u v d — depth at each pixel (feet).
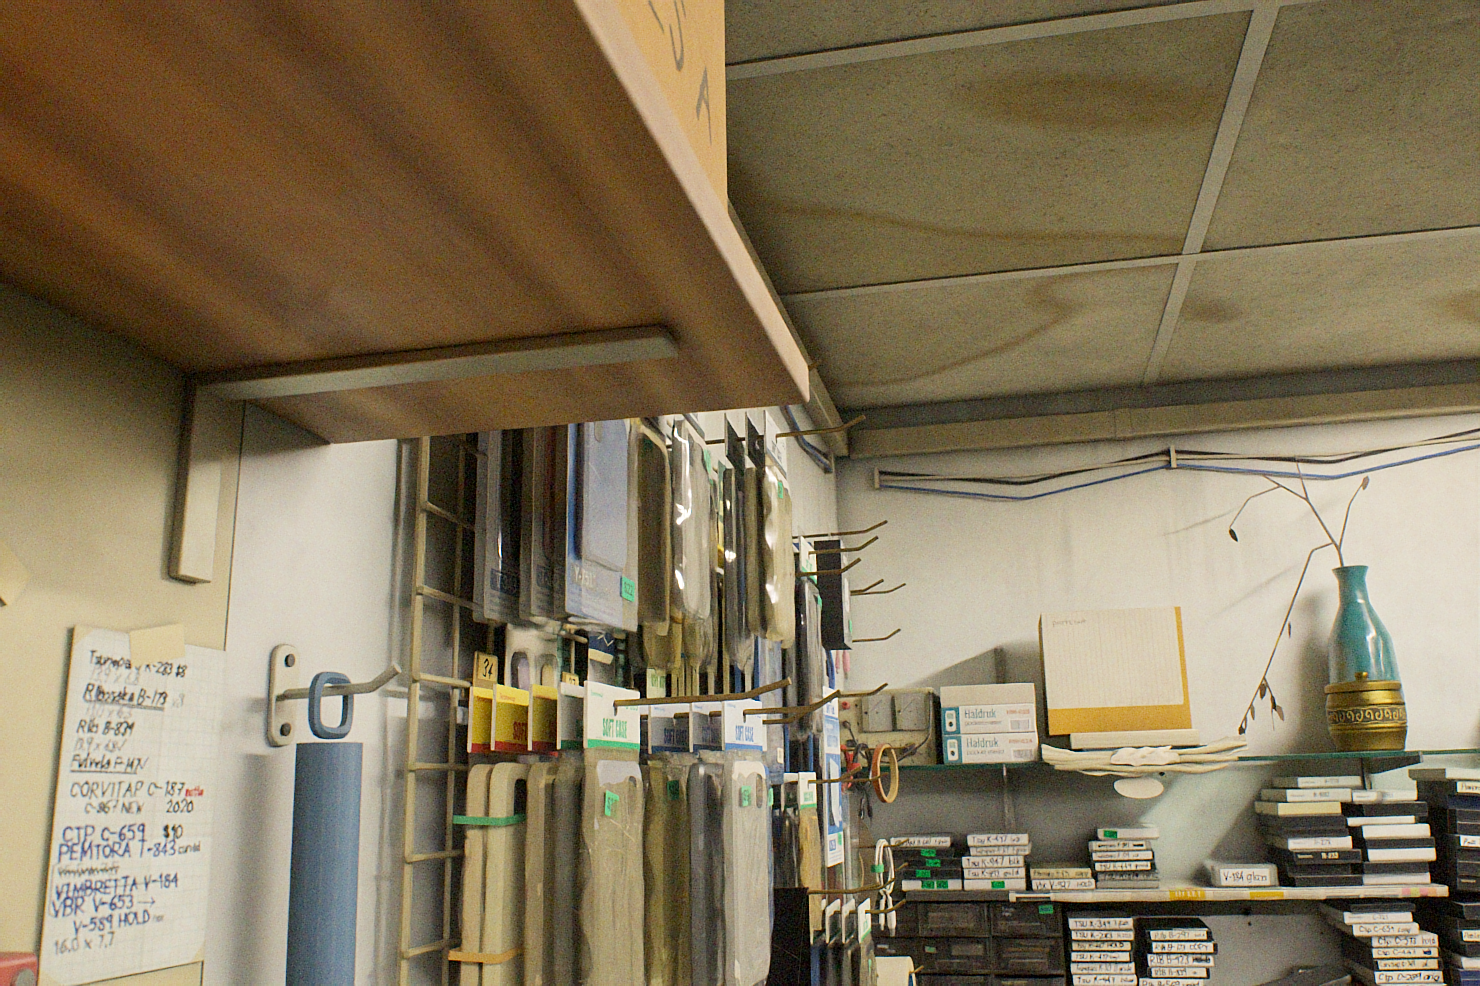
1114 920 6.147
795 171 4.706
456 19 0.847
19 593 1.258
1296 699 6.789
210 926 1.526
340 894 1.602
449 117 0.973
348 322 1.400
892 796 5.775
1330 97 4.215
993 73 4.061
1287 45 3.907
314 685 1.651
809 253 5.445
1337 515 6.966
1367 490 6.960
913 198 4.941
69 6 0.817
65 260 1.215
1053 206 5.026
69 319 1.363
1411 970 5.777
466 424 1.805
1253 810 6.707
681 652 3.373
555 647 2.586
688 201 1.126
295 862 1.607
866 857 5.545
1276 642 6.414
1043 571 7.275
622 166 1.058
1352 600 6.526
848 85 4.122
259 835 1.643
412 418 1.771
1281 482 7.080
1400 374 7.065
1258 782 6.734
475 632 2.366
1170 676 6.298
